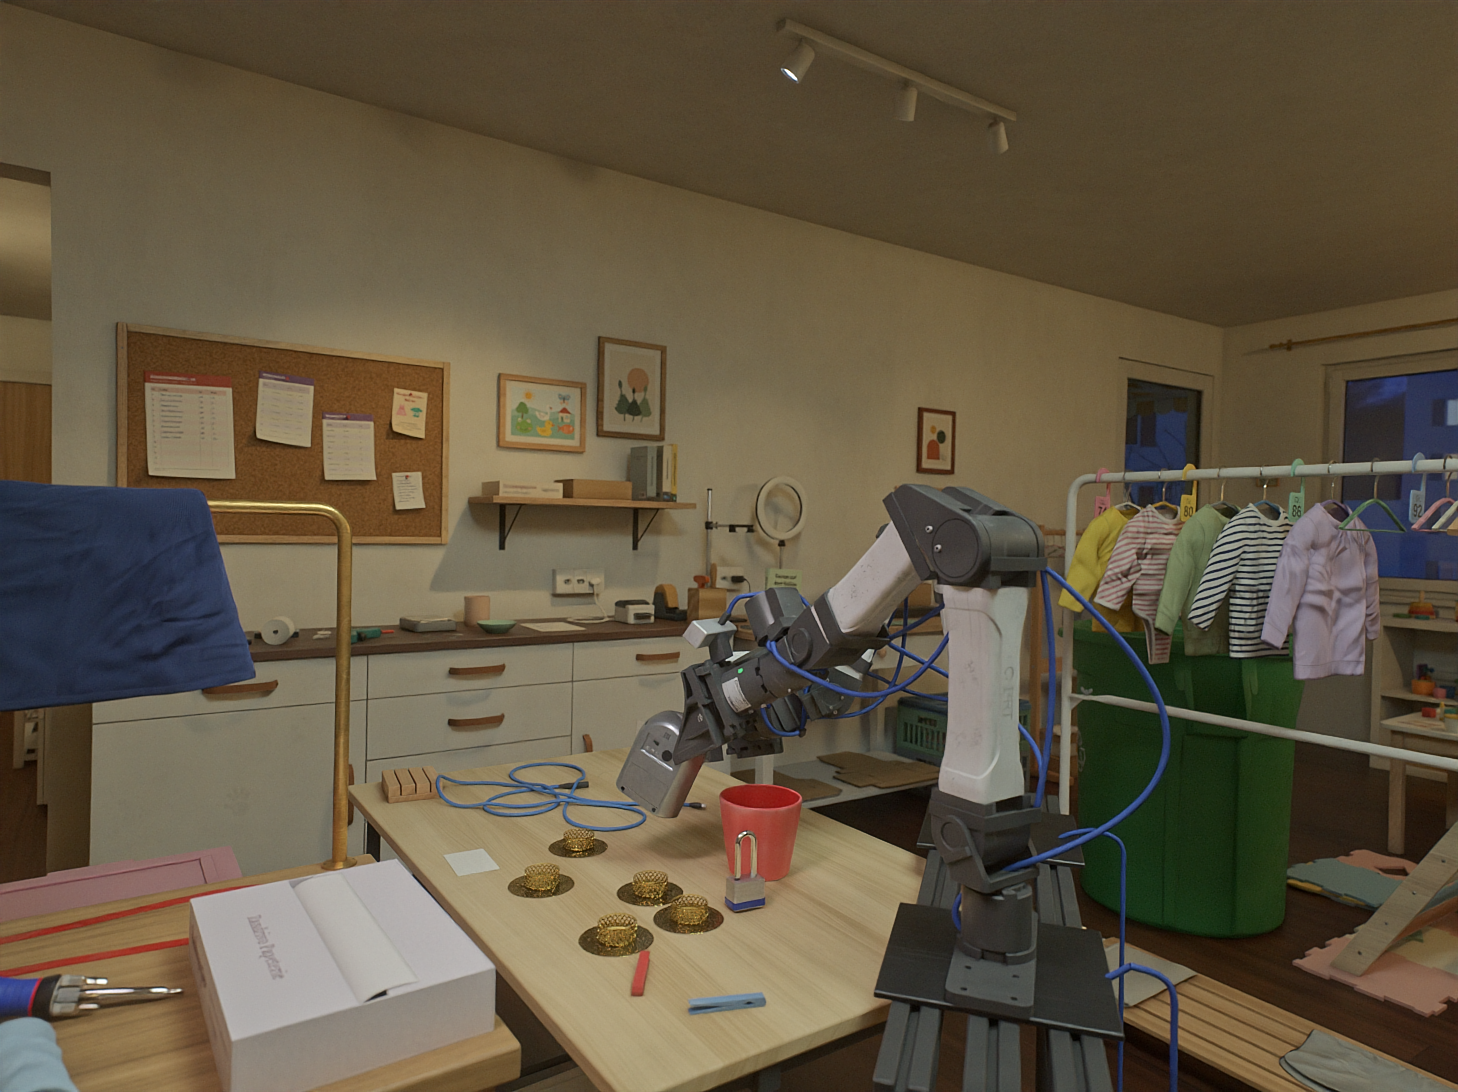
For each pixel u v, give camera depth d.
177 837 2.249
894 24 2.365
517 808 1.410
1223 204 3.609
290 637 2.592
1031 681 4.369
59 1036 0.716
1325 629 1.846
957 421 4.434
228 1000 0.672
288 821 2.385
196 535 0.961
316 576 2.837
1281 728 1.972
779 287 3.808
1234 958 2.554
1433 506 1.710
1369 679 5.094
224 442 2.678
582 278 3.308
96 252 2.510
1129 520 2.124
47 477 6.338
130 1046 0.703
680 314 3.543
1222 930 2.669
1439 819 3.883
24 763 4.283
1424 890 2.337
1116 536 2.207
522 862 1.189
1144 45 2.453
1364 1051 1.915
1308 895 3.017
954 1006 0.768
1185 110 2.821
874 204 3.659
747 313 3.720
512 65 2.617
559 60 2.582
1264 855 2.680
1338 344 5.230
